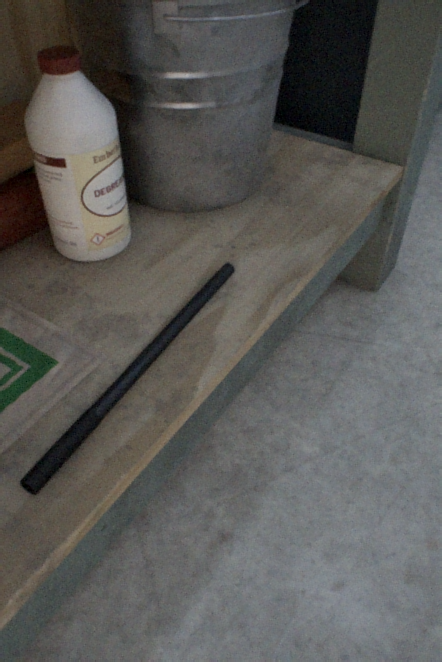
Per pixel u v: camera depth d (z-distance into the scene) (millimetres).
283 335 706
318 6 953
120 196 626
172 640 589
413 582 631
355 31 943
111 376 531
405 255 1065
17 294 616
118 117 662
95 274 641
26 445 476
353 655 578
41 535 419
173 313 594
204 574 638
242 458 747
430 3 682
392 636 591
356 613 607
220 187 712
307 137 930
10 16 893
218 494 709
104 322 584
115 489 451
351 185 781
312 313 950
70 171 572
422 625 599
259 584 630
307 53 1011
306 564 646
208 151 667
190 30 558
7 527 424
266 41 605
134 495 521
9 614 390
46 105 543
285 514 690
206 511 693
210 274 641
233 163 695
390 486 717
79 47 1029
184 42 567
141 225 712
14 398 511
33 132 556
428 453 752
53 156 563
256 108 660
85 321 585
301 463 741
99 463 464
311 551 656
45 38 963
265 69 631
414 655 578
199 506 697
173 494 709
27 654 580
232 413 800
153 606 613
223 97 623
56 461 450
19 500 440
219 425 785
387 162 828
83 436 471
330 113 1054
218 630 596
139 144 671
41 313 594
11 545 414
